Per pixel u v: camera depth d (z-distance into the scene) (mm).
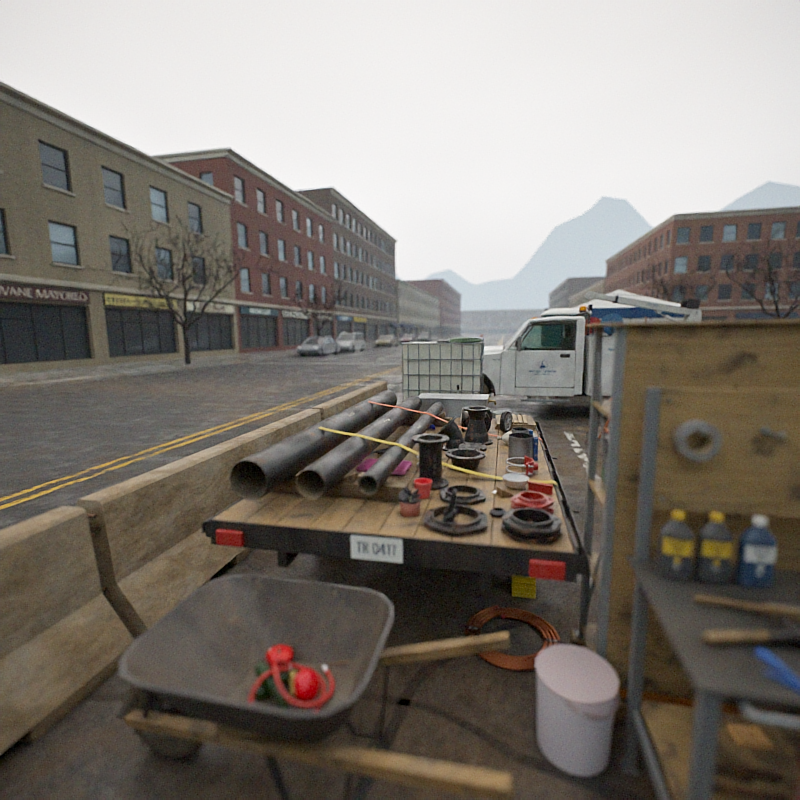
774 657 1156
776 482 1521
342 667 1808
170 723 1670
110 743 1887
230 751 1844
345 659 1821
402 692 2136
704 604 1372
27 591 2045
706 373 1687
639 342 1722
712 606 1371
